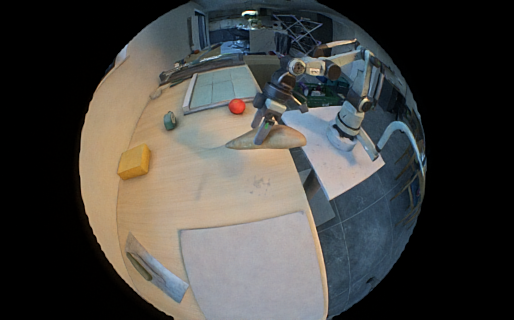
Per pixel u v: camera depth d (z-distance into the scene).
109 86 0.266
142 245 0.301
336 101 1.718
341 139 0.478
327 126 0.577
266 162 0.459
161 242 0.320
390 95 1.637
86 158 0.175
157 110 0.656
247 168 0.449
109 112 0.347
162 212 0.372
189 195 0.405
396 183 1.185
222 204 0.392
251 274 0.278
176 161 0.469
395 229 0.842
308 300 0.213
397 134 1.723
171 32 0.820
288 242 0.321
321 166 0.473
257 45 2.852
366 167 0.464
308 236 0.325
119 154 0.472
